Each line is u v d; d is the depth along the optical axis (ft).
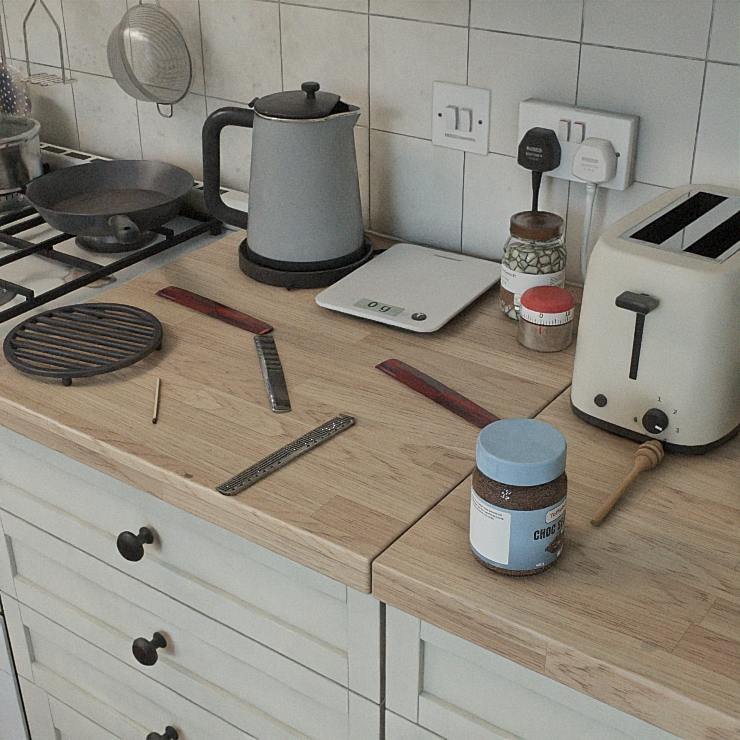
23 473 4.209
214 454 3.582
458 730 3.269
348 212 4.696
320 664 3.539
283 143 4.502
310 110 4.477
